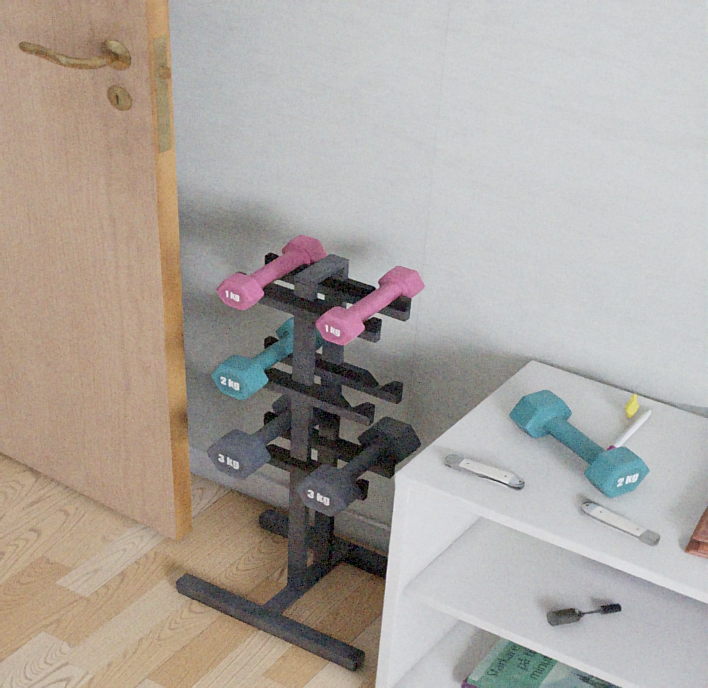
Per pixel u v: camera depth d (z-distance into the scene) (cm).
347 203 212.9
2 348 253.0
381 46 192.6
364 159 206.1
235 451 217.4
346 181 210.4
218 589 243.1
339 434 245.8
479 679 218.4
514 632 197.7
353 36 194.1
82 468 260.7
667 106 175.6
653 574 173.1
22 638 236.7
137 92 194.0
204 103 215.9
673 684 190.6
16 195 224.0
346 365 213.4
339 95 201.4
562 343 207.3
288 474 260.1
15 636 237.0
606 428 196.8
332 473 212.8
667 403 203.7
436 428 232.1
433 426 232.2
